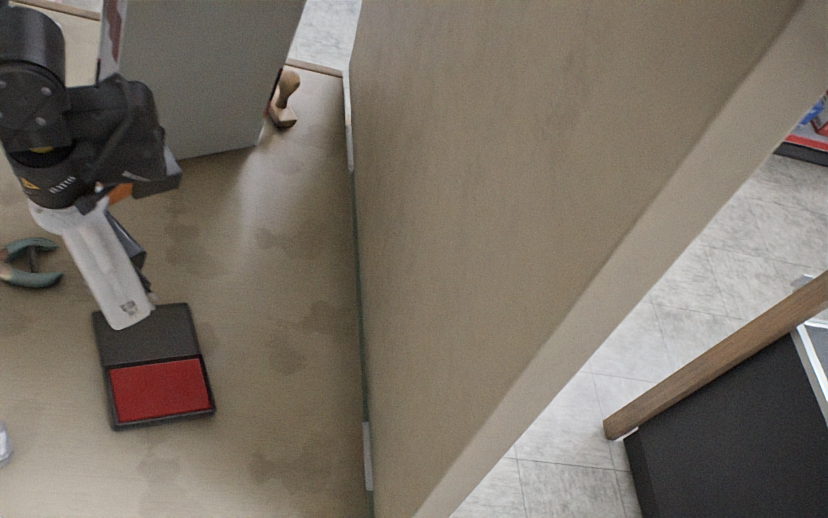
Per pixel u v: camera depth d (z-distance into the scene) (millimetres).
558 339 425
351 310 982
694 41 301
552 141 429
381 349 849
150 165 559
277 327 936
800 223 3057
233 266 965
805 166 3290
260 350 912
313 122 1144
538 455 2113
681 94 308
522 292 459
